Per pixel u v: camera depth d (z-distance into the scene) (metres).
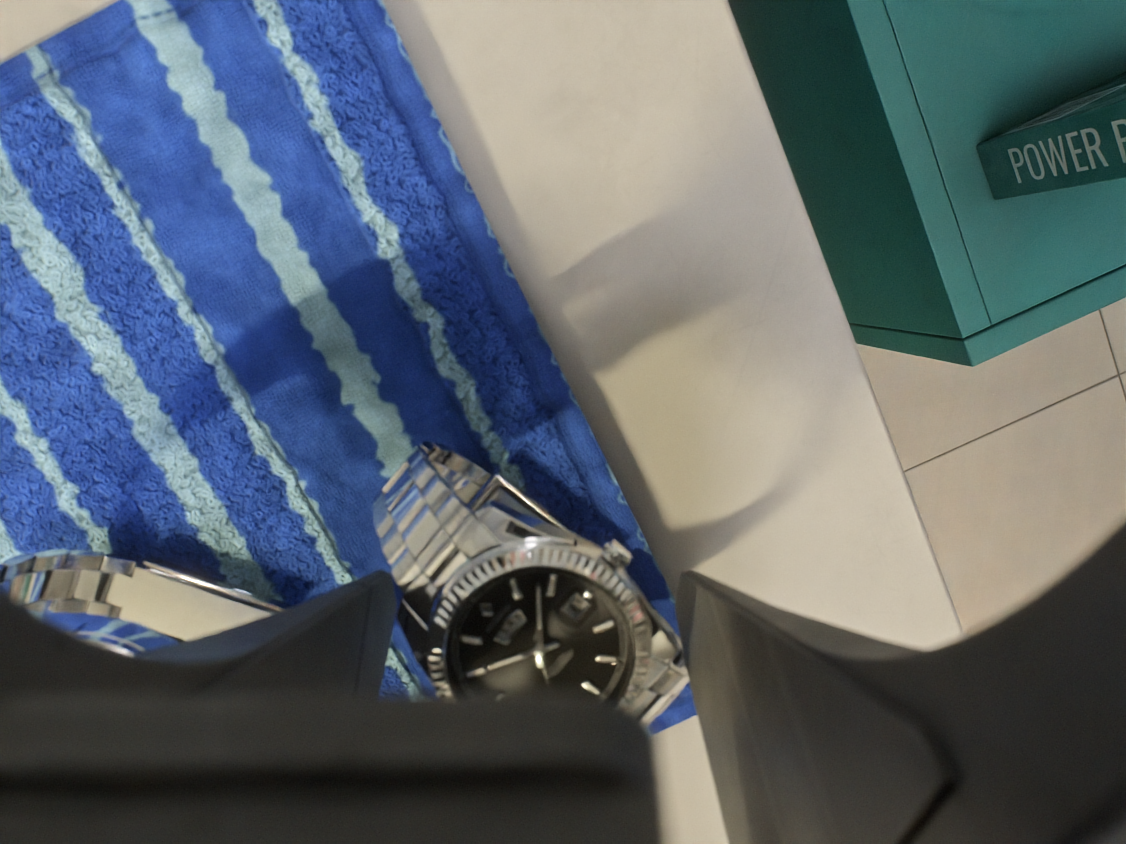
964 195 0.398
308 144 0.159
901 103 0.387
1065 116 0.334
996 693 0.054
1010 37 0.383
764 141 0.167
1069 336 1.160
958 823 0.059
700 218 0.170
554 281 0.171
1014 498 1.209
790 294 0.174
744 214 0.170
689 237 0.171
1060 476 1.206
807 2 0.413
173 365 0.167
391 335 0.168
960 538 1.219
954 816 0.059
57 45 0.153
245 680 0.080
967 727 0.057
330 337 0.167
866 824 0.072
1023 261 0.407
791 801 0.091
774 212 0.170
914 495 1.200
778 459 0.182
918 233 0.409
